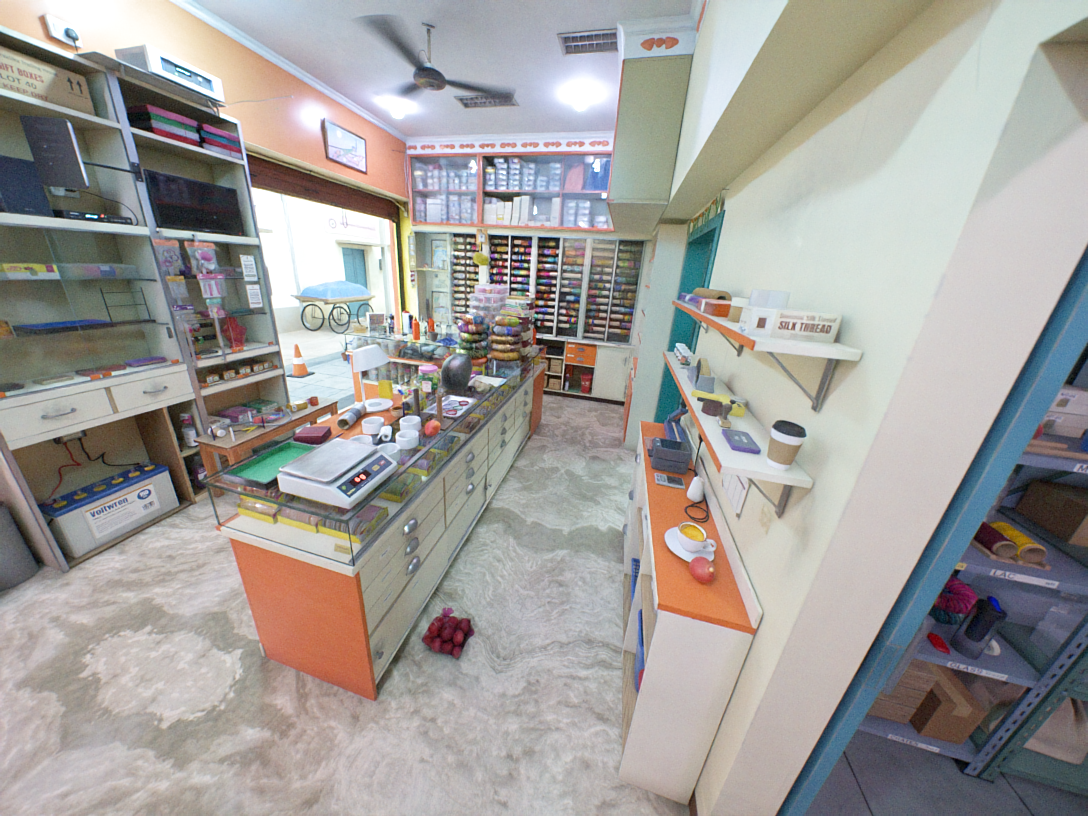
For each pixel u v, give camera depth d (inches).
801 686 30.82
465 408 76.58
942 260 19.99
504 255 180.77
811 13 24.86
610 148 146.02
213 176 98.87
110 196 77.84
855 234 28.20
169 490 89.81
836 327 27.40
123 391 77.38
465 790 45.91
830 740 31.79
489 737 51.38
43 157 60.08
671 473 61.94
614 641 66.26
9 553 67.22
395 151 160.55
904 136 24.20
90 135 74.08
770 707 32.42
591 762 49.40
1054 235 18.14
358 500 45.11
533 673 60.07
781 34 27.19
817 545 27.60
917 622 26.29
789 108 38.42
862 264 26.87
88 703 51.76
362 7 81.04
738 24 38.24
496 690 57.27
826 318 27.40
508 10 79.23
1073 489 48.69
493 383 96.53
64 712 50.52
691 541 42.34
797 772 34.01
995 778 49.91
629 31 81.61
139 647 59.67
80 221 67.75
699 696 39.40
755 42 30.64
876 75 28.12
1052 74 16.49
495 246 180.91
